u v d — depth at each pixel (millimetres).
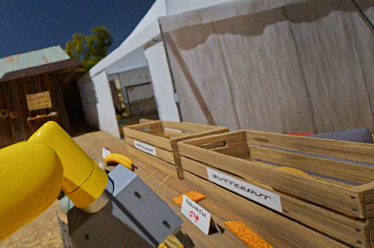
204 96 2121
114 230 209
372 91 1943
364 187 271
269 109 2050
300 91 2025
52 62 7546
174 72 2163
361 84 1960
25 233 1673
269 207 413
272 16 2082
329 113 1980
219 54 2122
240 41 2106
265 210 423
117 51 3427
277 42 2067
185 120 2131
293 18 2058
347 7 2005
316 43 2023
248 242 399
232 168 496
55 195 151
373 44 1958
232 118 2082
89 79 5863
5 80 5635
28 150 163
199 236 461
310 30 2034
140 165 978
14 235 1673
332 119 1974
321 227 320
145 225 204
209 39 2138
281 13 2074
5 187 133
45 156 163
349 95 1967
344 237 289
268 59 2072
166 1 4362
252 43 2097
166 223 199
